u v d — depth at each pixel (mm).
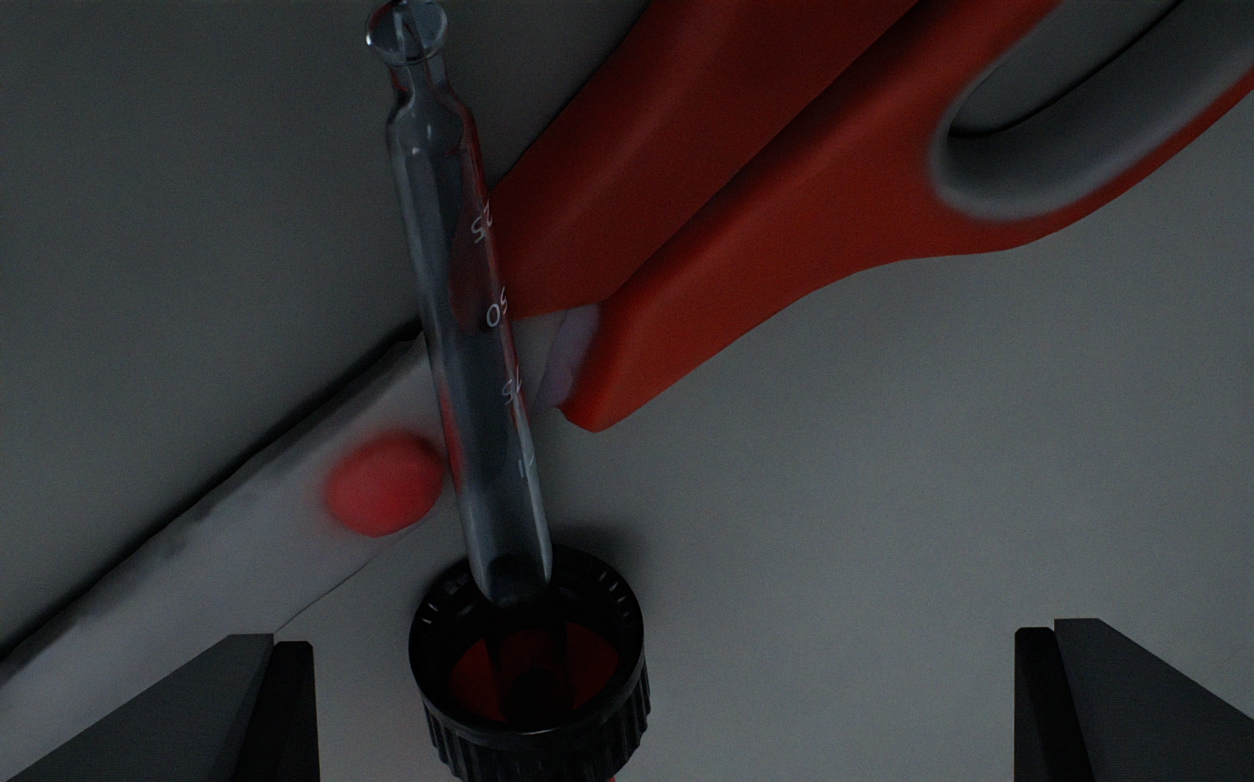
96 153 294
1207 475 380
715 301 318
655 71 302
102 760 161
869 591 369
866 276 340
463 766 335
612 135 303
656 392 323
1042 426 364
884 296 342
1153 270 356
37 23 283
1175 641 396
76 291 302
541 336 316
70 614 319
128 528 321
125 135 294
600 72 307
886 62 313
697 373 339
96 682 321
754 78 303
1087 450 369
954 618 377
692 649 363
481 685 342
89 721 323
